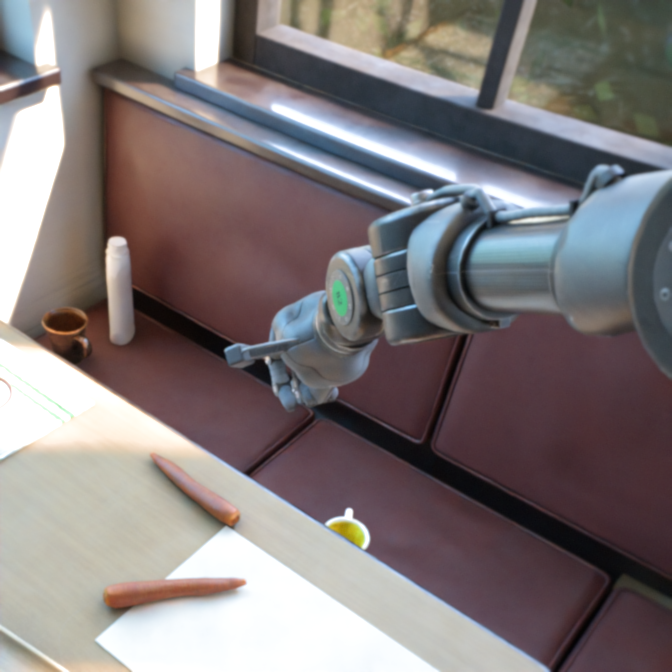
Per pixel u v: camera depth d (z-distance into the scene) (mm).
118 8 1646
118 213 1813
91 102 1706
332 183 1415
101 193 1842
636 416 1285
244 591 1048
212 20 1570
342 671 976
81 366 1790
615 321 431
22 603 1024
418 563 1451
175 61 1618
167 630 1003
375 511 1536
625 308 416
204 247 1698
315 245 1520
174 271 1783
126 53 1689
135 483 1172
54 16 1554
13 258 1738
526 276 491
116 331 1823
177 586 1023
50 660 950
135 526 1116
